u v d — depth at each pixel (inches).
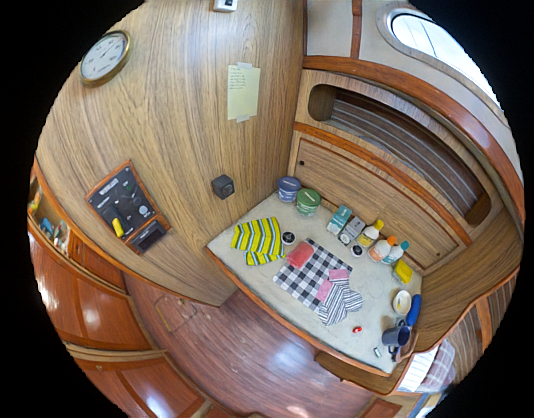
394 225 19.26
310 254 18.91
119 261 8.51
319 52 10.37
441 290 10.44
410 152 18.40
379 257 18.92
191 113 8.89
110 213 6.05
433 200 11.70
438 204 11.23
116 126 4.27
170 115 7.54
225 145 14.02
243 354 31.18
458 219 9.06
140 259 11.10
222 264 17.49
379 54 5.54
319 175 24.33
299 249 18.71
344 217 20.64
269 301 16.23
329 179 23.43
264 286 17.47
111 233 7.14
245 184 20.72
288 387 23.37
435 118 6.93
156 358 17.24
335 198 24.84
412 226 16.67
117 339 10.79
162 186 10.52
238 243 20.67
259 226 22.48
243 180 19.86
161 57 3.42
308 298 16.66
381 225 17.70
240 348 32.51
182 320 34.99
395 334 9.94
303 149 23.21
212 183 15.27
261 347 33.52
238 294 44.92
